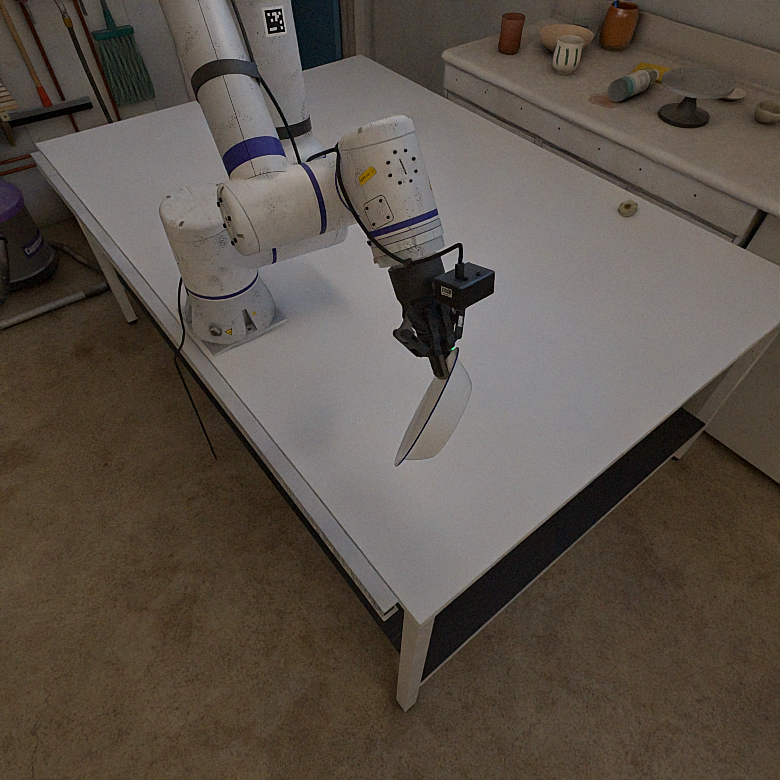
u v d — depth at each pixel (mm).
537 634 1577
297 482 1010
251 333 1221
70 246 2716
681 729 1437
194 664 1518
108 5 2438
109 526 1774
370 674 1505
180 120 1918
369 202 693
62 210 2827
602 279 1392
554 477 1020
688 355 1224
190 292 1158
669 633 1585
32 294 2486
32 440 1983
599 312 1312
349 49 3300
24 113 2432
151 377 2180
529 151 1811
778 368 1671
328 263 1422
